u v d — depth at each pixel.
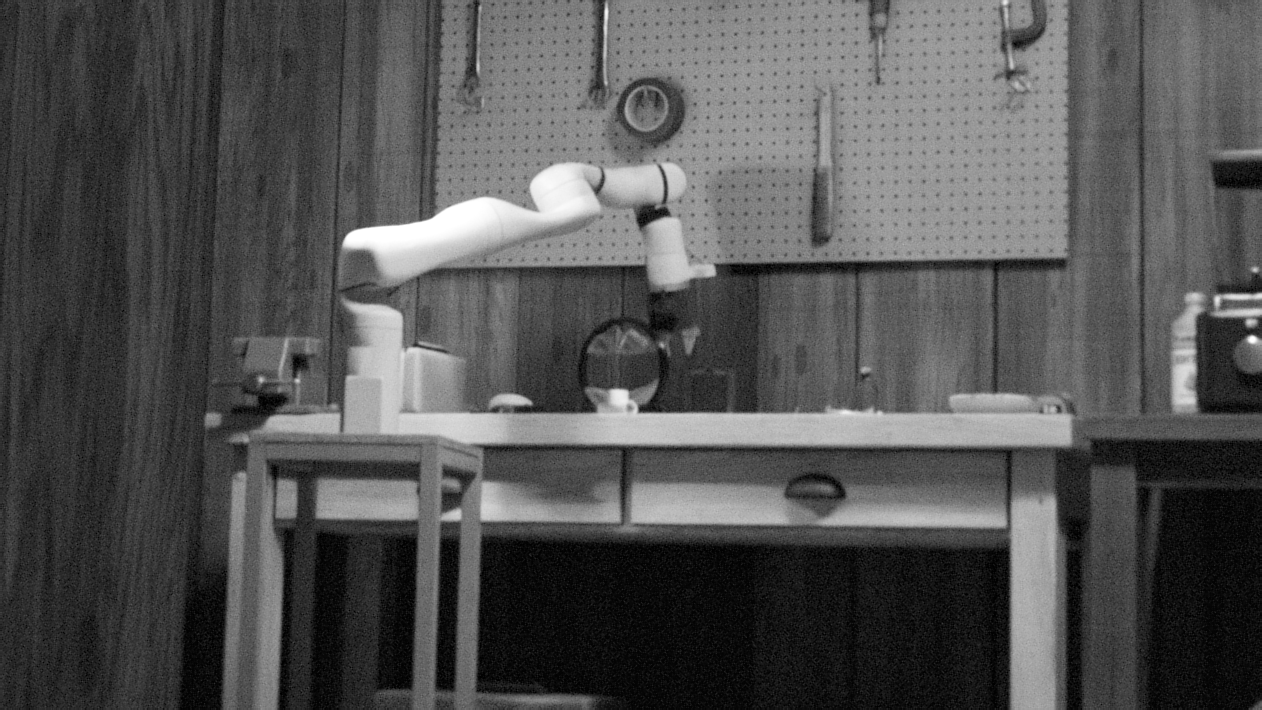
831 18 6.235
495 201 5.595
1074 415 5.750
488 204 5.579
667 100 6.275
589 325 6.330
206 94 2.075
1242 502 5.819
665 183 5.948
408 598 6.370
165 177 2.039
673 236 5.974
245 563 5.235
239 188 6.659
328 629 6.419
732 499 5.571
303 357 5.880
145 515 2.000
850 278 6.156
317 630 6.425
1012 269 6.044
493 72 6.473
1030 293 6.024
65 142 1.974
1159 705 5.810
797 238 6.182
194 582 6.541
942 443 5.398
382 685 6.265
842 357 6.134
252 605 5.220
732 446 5.558
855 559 6.055
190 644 6.520
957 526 5.421
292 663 5.497
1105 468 5.318
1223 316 5.334
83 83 1.990
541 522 5.814
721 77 6.295
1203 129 5.962
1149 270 5.953
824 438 5.473
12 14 1.949
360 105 6.595
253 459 5.263
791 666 6.066
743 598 6.123
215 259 6.651
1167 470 5.296
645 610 6.189
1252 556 5.796
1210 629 5.765
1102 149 6.022
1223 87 5.963
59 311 1.958
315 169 6.604
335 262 6.567
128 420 1.996
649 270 5.983
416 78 6.560
